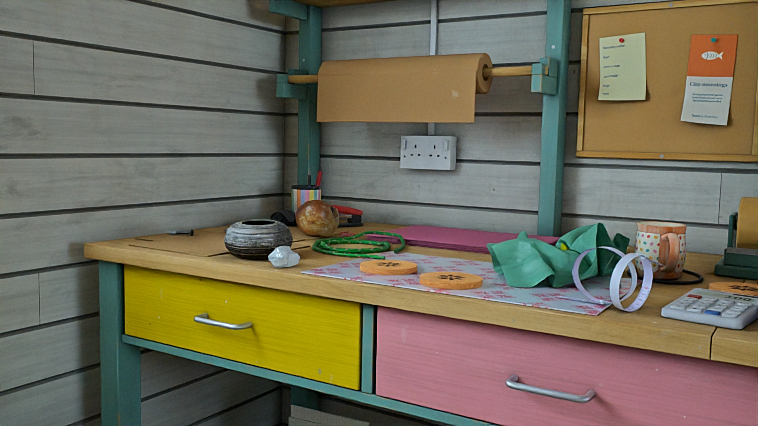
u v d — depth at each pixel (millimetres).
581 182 1674
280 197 2140
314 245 1472
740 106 1476
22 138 1437
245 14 1958
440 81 1651
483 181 1805
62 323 1544
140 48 1667
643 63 1571
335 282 1144
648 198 1597
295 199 1922
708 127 1511
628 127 1598
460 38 1811
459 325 1061
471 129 1813
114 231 1641
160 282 1403
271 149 2090
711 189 1528
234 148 1958
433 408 1096
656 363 915
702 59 1507
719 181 1518
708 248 1539
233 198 1975
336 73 1806
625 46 1588
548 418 998
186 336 1374
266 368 1279
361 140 1992
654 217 1593
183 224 1819
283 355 1247
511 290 1085
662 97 1555
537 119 1720
